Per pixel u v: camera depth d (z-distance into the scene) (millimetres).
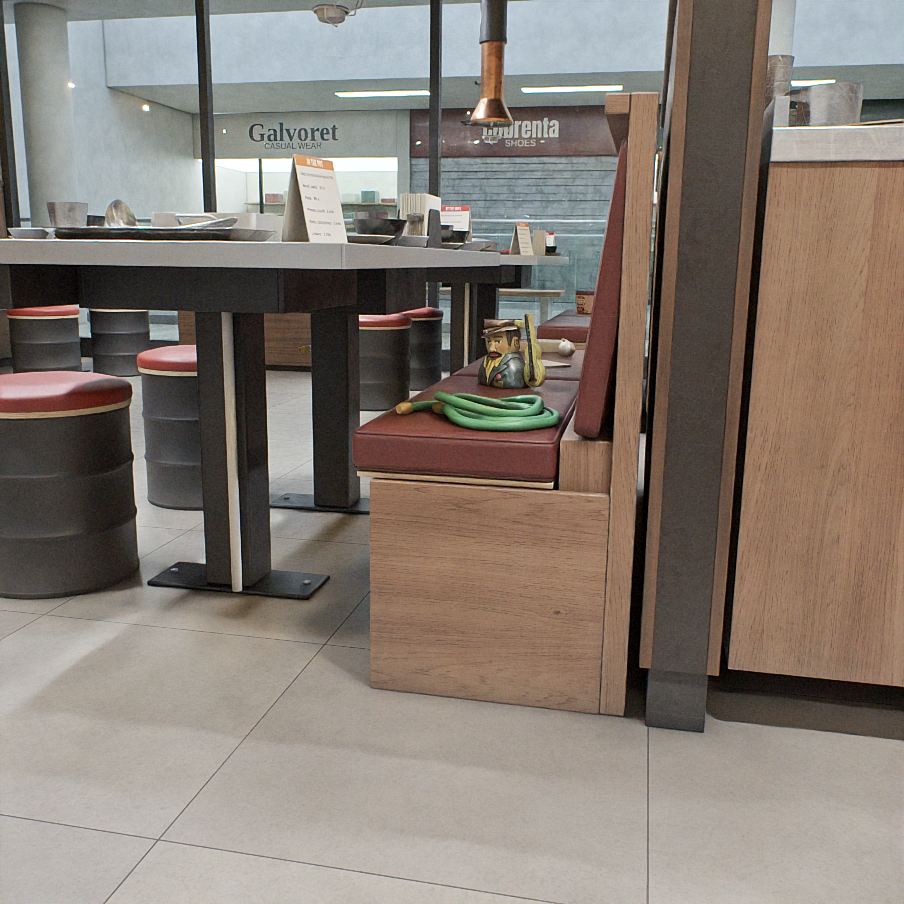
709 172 1231
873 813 1198
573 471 1397
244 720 1416
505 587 1440
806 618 1352
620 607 1406
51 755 1310
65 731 1376
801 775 1285
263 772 1274
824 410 1288
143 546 2256
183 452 2546
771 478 1322
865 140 1206
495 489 1411
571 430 1467
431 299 5800
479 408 1470
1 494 1857
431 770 1285
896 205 1217
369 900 1023
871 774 1290
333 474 2574
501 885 1050
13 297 1553
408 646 1496
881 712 1470
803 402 1292
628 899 1030
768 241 1260
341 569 2109
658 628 1374
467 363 4279
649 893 1041
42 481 1853
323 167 1484
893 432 1274
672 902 1026
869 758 1332
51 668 1585
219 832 1140
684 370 1290
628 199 1284
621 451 1357
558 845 1124
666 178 1417
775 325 1280
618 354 1331
